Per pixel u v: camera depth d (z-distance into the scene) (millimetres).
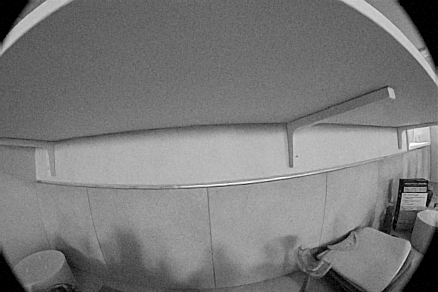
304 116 215
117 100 108
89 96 87
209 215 258
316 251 266
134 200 250
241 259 256
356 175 279
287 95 125
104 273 235
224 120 235
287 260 261
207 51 63
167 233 251
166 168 265
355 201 277
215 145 271
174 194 255
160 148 266
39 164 243
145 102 124
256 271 257
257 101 145
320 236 269
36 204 222
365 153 294
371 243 187
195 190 257
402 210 218
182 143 268
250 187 262
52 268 136
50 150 236
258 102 148
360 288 105
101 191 246
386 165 291
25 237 154
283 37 50
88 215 241
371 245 182
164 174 265
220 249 255
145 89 98
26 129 113
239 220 259
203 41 55
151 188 251
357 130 294
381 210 285
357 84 82
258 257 258
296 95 123
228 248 256
